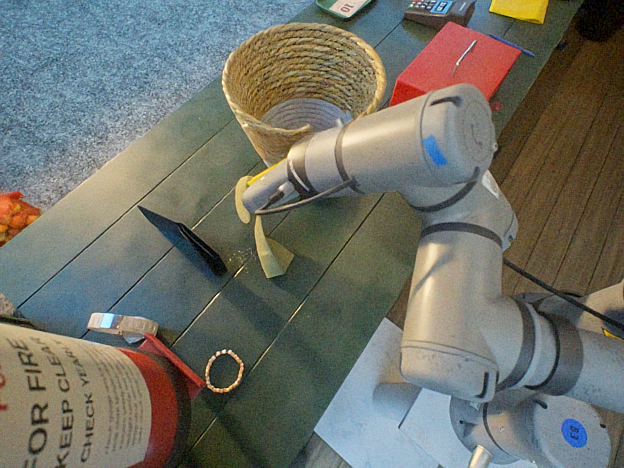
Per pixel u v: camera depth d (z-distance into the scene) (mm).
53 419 166
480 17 916
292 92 622
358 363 1329
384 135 218
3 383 147
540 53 849
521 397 420
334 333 533
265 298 558
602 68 2157
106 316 459
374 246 603
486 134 207
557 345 209
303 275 577
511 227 269
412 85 663
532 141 1874
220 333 532
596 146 1862
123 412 227
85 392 196
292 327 537
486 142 207
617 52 2230
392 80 799
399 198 649
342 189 274
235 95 503
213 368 509
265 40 534
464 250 231
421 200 239
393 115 217
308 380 502
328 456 1201
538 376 210
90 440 189
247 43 516
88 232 610
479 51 712
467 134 192
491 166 1793
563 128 1920
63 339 225
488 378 200
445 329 209
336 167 259
